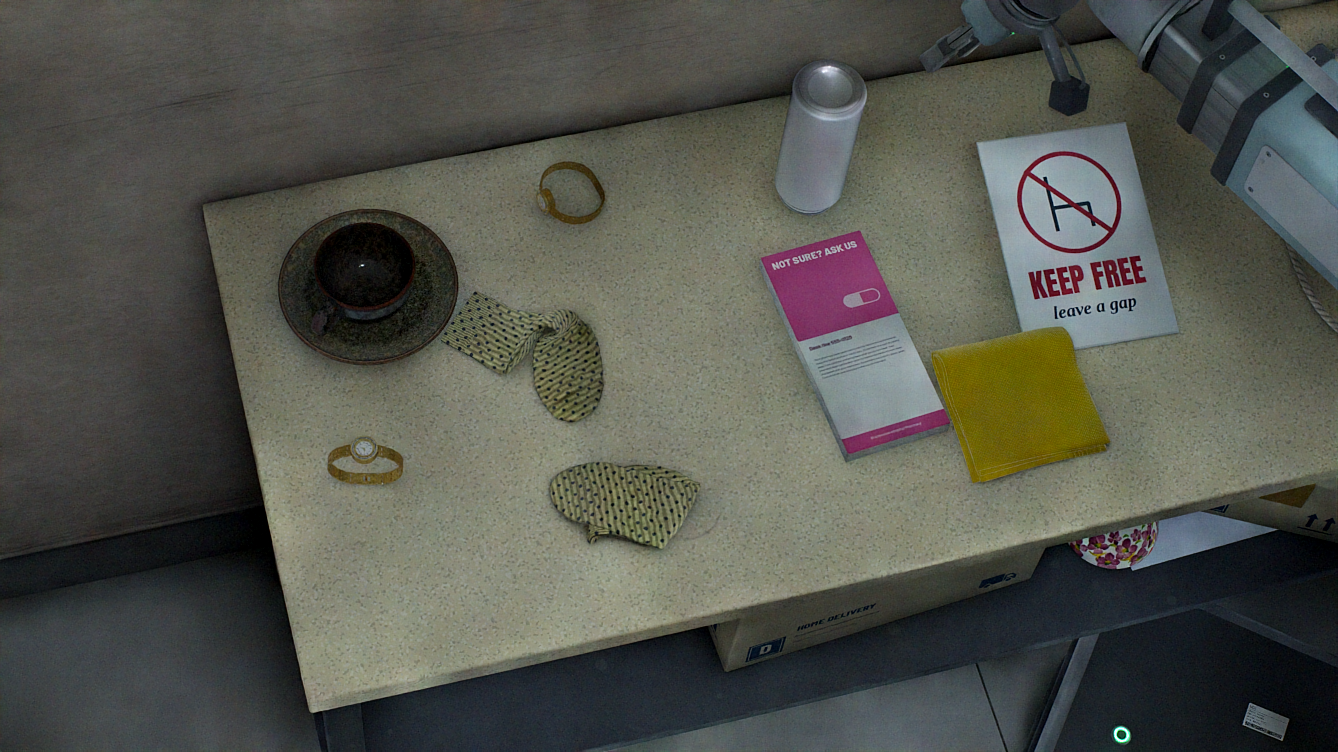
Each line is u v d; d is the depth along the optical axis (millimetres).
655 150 2245
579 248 2186
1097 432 2123
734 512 2066
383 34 2045
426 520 2041
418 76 2111
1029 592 2536
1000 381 2139
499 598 2011
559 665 2457
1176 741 2492
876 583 2058
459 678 1991
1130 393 2153
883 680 2475
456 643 1988
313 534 2027
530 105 2197
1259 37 1715
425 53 2085
